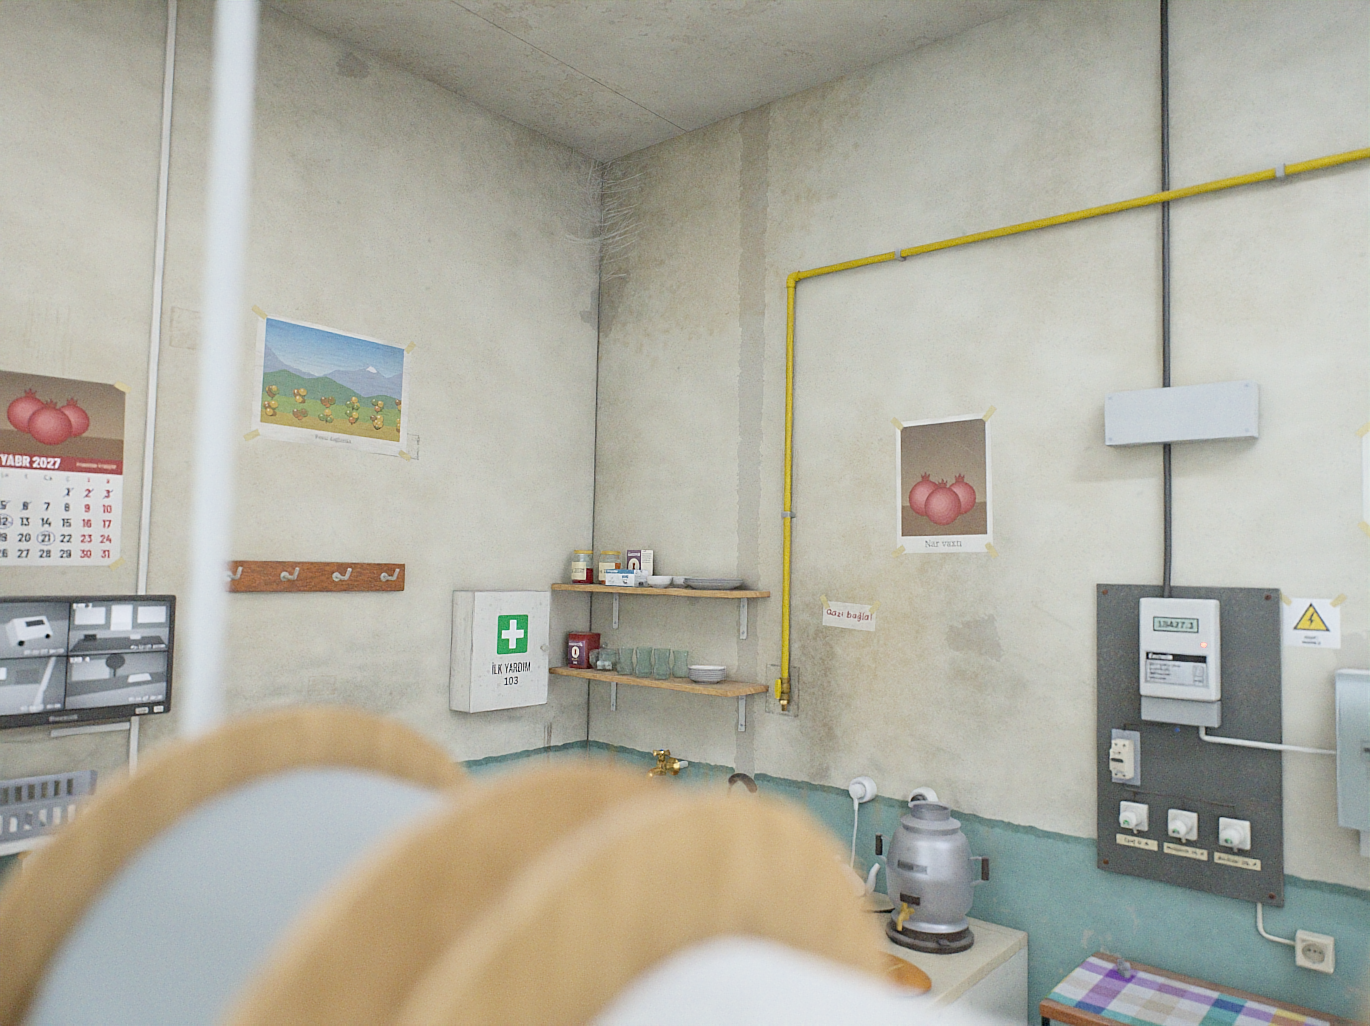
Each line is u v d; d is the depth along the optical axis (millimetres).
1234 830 1991
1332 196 1998
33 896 410
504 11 2518
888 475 2635
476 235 3015
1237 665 2050
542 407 3210
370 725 533
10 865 2044
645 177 3312
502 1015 263
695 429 3099
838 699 2698
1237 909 2037
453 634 2906
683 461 3125
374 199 2742
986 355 2471
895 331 2646
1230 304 2111
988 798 2402
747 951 333
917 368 2596
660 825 314
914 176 2635
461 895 336
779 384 2892
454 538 2929
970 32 2551
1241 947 2028
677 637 3099
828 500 2756
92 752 2167
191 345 2349
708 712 2999
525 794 359
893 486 2623
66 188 2150
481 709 2861
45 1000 406
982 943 2241
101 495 2190
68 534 2138
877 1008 291
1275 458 2038
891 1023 277
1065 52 2381
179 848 432
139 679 2161
